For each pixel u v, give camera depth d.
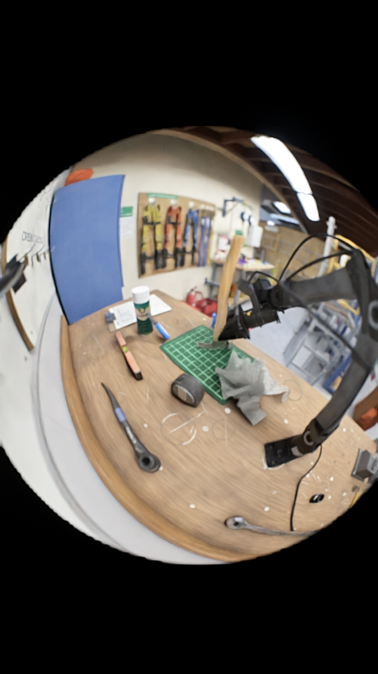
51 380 0.205
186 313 0.695
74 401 0.258
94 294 0.673
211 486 0.211
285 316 2.757
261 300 0.398
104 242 0.527
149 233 1.173
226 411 0.363
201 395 0.351
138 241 1.157
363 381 0.104
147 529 0.066
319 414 0.195
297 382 0.442
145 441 0.281
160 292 0.863
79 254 0.460
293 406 0.372
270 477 0.217
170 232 1.325
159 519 0.112
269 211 4.029
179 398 0.382
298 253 3.040
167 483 0.209
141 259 1.304
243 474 0.233
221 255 2.163
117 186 0.302
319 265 2.735
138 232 1.083
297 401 0.385
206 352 0.514
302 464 0.225
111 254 0.608
